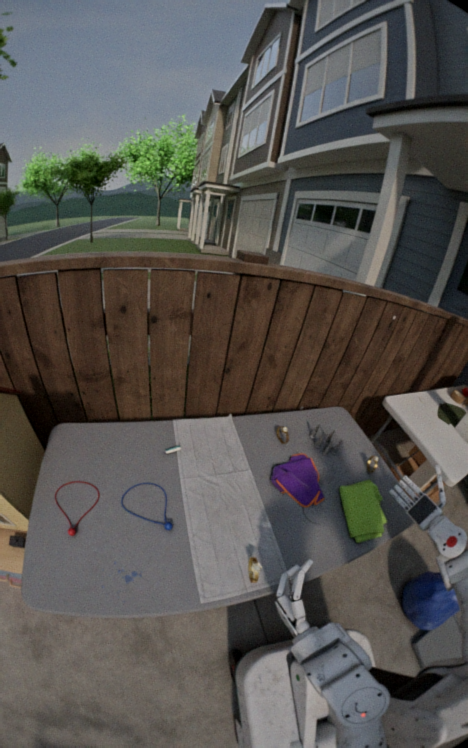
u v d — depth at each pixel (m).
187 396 1.029
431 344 1.241
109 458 0.682
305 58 1.966
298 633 0.259
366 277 1.665
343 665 0.168
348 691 0.119
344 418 0.984
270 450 0.803
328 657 0.193
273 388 1.118
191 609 0.388
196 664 0.600
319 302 0.887
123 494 0.598
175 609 0.383
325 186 3.303
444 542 0.355
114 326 0.767
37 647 0.463
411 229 2.022
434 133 0.713
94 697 0.349
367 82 1.300
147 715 0.333
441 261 1.755
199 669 0.580
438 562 0.342
